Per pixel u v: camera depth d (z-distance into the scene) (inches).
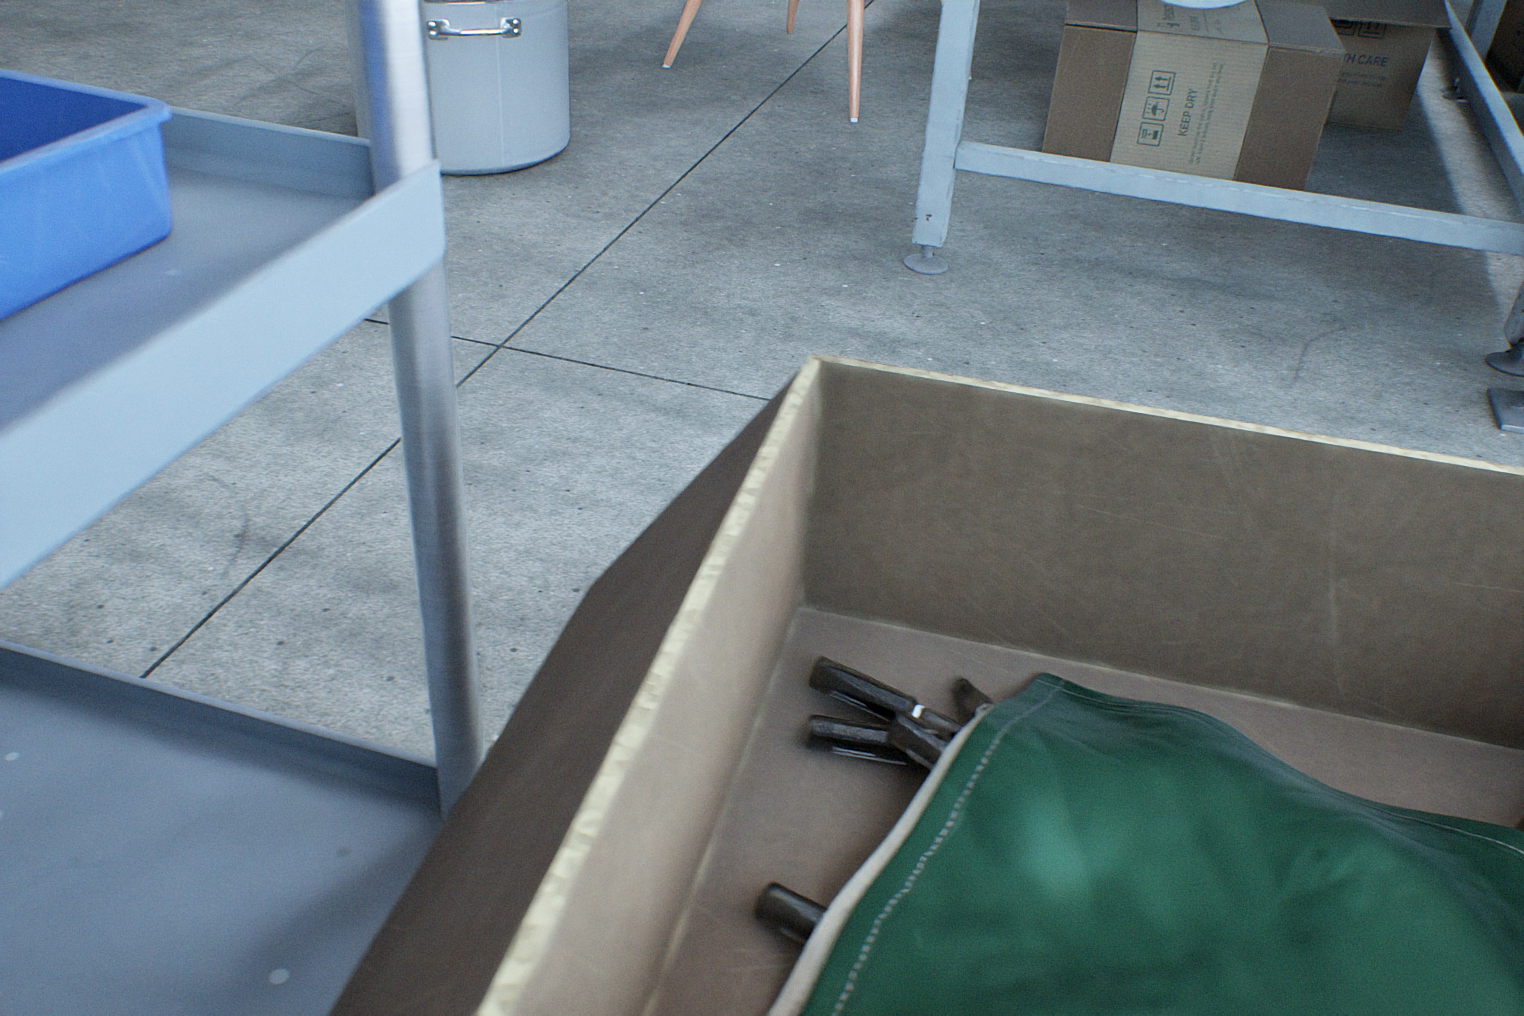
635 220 73.71
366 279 19.38
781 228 73.72
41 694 31.40
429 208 20.70
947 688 18.01
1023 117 93.17
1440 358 64.53
